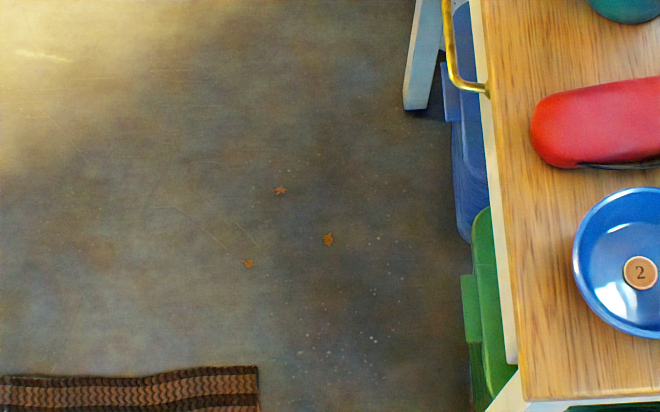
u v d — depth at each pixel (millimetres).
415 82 1746
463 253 1763
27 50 1864
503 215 890
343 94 1848
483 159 1412
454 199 1792
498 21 928
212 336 1713
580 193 880
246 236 1766
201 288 1737
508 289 947
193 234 1766
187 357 1702
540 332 843
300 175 1801
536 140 865
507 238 877
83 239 1760
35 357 1698
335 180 1799
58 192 1784
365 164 1809
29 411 1664
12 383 1675
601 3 913
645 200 848
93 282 1738
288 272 1748
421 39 1616
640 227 864
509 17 929
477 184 1457
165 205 1780
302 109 1838
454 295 1741
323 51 1873
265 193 1790
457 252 1763
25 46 1867
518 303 851
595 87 874
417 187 1798
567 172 885
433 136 1827
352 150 1816
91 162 1802
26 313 1720
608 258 855
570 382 831
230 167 1803
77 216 1772
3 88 1841
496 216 988
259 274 1746
